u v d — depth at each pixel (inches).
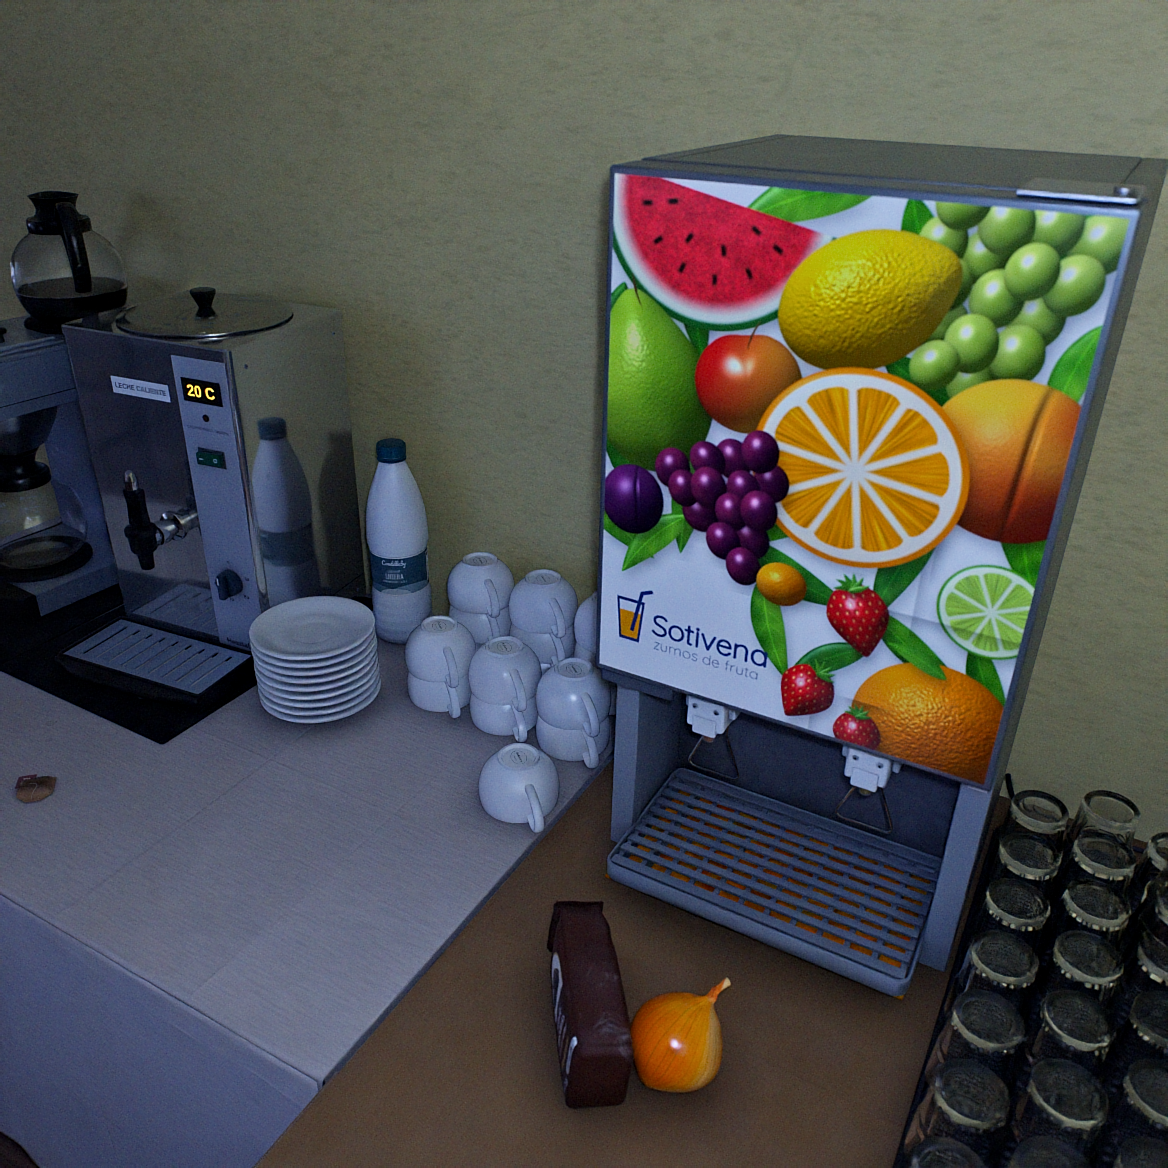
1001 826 46.28
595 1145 32.82
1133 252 25.32
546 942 40.15
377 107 51.05
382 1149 32.55
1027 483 27.94
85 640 56.87
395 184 52.36
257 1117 38.10
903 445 29.20
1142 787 45.87
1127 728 45.12
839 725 34.07
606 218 47.45
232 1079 38.17
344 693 52.30
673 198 29.58
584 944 35.92
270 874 43.06
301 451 54.76
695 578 34.52
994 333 26.81
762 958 39.68
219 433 50.31
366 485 62.10
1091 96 36.49
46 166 64.57
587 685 49.13
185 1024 37.95
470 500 58.50
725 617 34.56
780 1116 33.85
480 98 48.12
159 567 56.41
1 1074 51.36
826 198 27.51
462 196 50.72
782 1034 36.66
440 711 53.63
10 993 45.96
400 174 51.97
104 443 53.92
